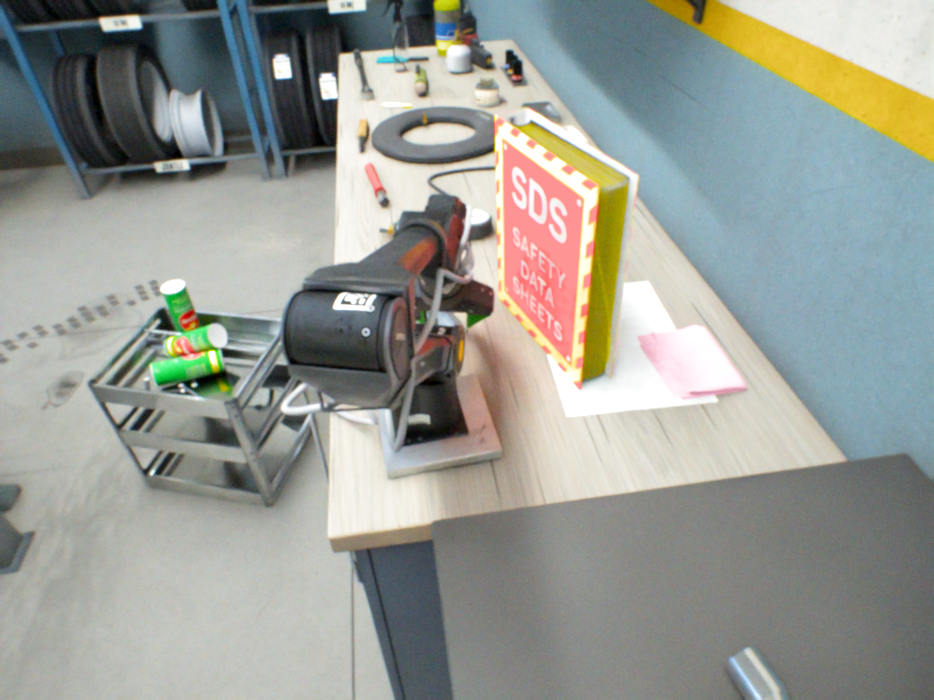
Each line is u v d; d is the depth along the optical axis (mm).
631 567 583
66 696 1458
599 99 1483
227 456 1714
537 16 1936
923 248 623
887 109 646
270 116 3367
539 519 628
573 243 763
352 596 1617
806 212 792
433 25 3275
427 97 1860
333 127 3377
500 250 987
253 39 3121
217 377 1728
